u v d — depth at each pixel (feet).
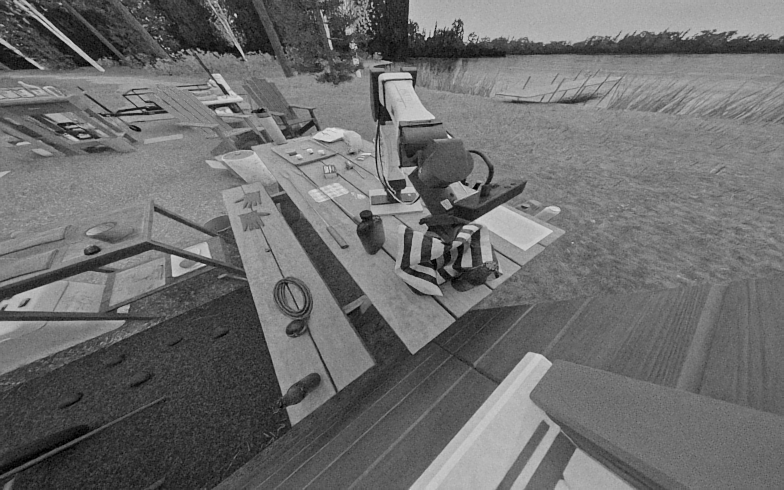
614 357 0.597
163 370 2.855
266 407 2.541
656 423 0.361
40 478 2.136
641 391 0.425
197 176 7.440
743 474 0.259
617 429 0.390
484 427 0.569
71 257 2.119
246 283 3.568
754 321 0.451
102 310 2.875
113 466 2.191
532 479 0.498
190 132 11.743
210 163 6.845
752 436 0.282
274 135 3.676
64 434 2.134
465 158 0.665
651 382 0.470
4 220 5.568
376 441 1.041
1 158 9.045
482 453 0.531
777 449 0.260
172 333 3.235
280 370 1.836
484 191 0.656
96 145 9.197
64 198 6.399
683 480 0.285
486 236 1.454
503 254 1.761
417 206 2.240
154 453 2.259
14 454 1.892
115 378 2.792
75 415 2.508
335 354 1.928
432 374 1.413
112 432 2.390
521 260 1.700
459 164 0.666
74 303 2.912
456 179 0.676
